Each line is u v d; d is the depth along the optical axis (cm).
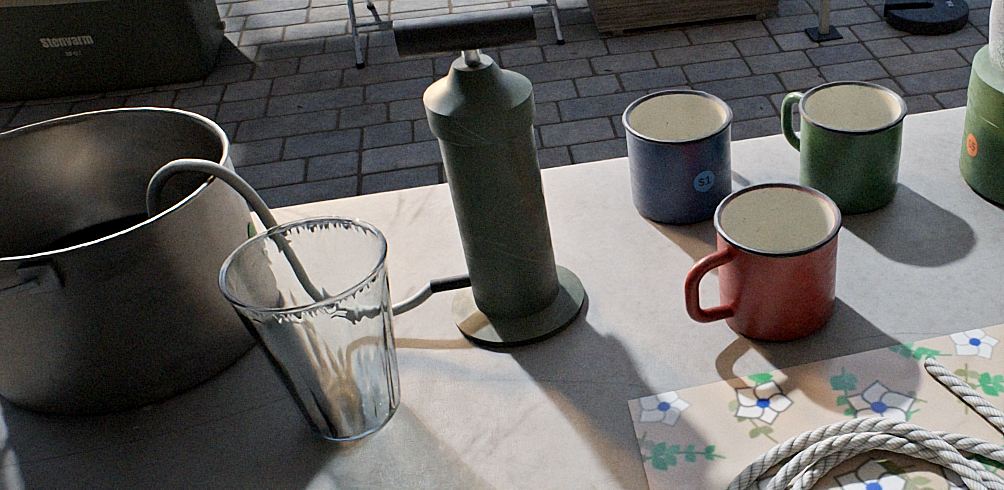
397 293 73.6
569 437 62.0
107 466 60.2
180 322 62.9
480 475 59.6
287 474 59.7
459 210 64.9
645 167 78.0
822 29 286.1
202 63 262.8
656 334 69.8
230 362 67.0
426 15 298.9
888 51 279.4
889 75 267.9
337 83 263.1
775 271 65.1
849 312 71.8
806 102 81.5
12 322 58.6
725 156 79.4
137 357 62.1
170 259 60.9
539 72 268.5
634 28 291.7
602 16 281.9
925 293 73.6
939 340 69.2
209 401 64.6
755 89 260.9
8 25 243.5
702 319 67.3
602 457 60.7
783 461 60.3
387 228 80.3
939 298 73.1
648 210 80.5
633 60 274.7
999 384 65.7
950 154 89.7
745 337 69.6
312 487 58.9
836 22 295.4
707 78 266.0
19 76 250.8
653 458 60.5
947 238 79.2
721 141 78.0
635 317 71.3
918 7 297.5
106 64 254.5
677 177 77.6
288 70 269.5
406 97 256.9
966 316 71.4
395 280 74.8
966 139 84.1
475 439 61.9
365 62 273.9
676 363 67.4
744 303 67.6
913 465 60.1
